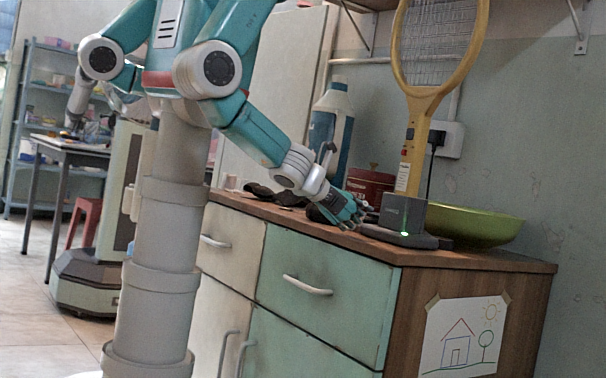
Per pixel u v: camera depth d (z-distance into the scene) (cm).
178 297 104.7
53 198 539.5
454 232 117.8
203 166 107.2
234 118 90.7
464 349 110.4
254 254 132.4
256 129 92.7
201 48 85.8
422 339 103.9
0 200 511.1
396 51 117.5
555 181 126.0
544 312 123.2
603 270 115.6
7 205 487.0
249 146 93.9
